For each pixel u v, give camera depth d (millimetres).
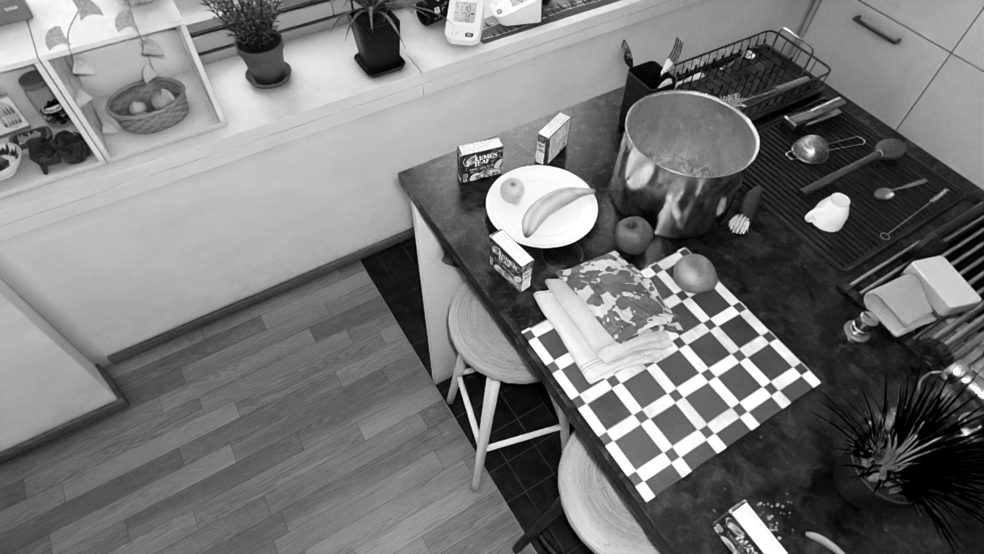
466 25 1802
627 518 1065
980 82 2190
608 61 2165
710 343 976
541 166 1186
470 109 1969
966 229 1144
